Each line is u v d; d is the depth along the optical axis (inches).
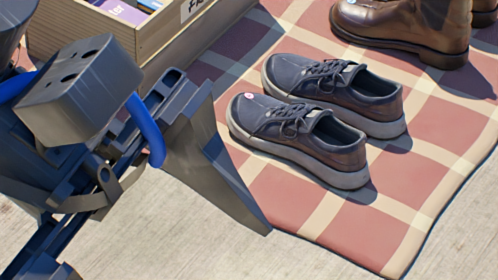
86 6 92.96
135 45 92.39
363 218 88.87
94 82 22.86
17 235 87.91
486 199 90.82
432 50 99.49
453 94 98.09
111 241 87.63
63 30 96.16
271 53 101.40
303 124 90.19
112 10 100.96
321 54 101.38
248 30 103.37
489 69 100.10
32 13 23.68
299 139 91.09
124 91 23.26
